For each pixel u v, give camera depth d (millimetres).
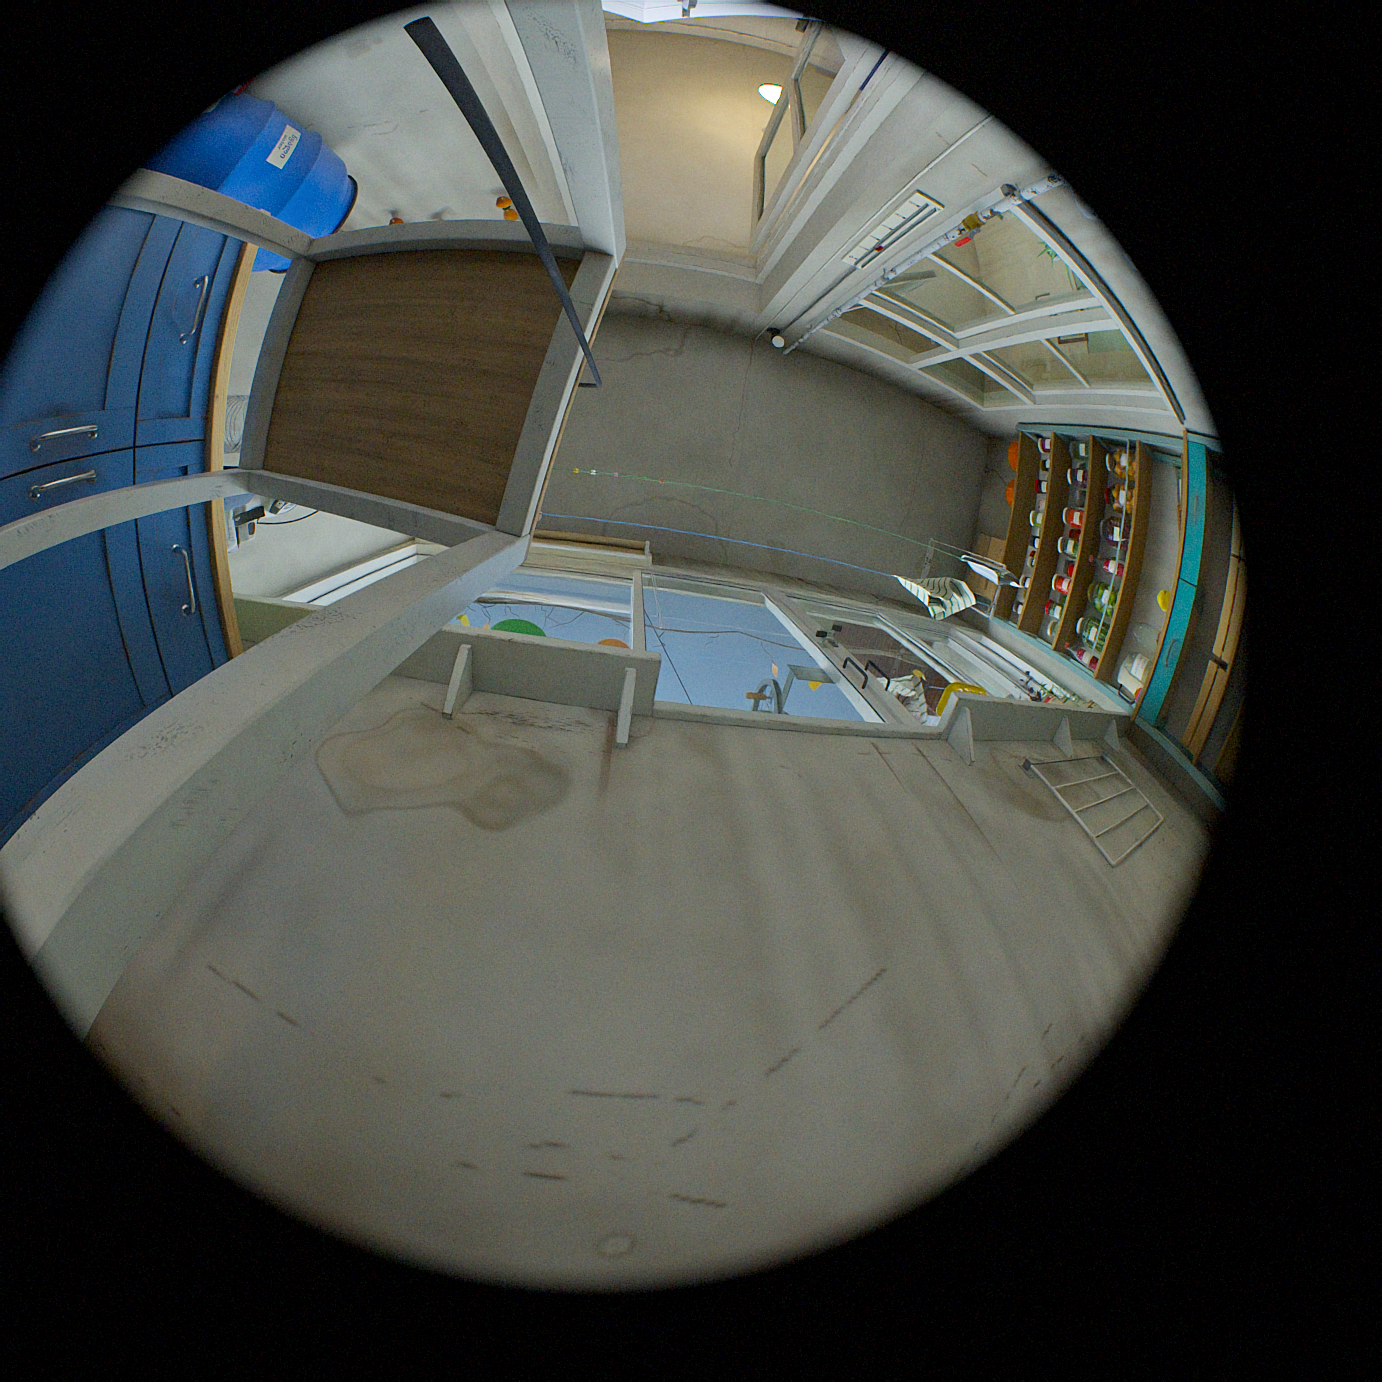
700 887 377
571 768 551
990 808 446
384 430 398
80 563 189
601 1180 89
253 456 390
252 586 936
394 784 465
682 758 595
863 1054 163
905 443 1787
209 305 247
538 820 453
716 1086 168
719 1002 248
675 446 2004
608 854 416
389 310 337
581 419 1994
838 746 643
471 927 306
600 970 281
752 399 1850
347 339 351
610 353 1834
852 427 1817
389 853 365
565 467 2103
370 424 396
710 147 1111
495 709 663
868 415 1770
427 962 260
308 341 349
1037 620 1292
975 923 256
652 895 366
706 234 1457
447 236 273
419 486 422
